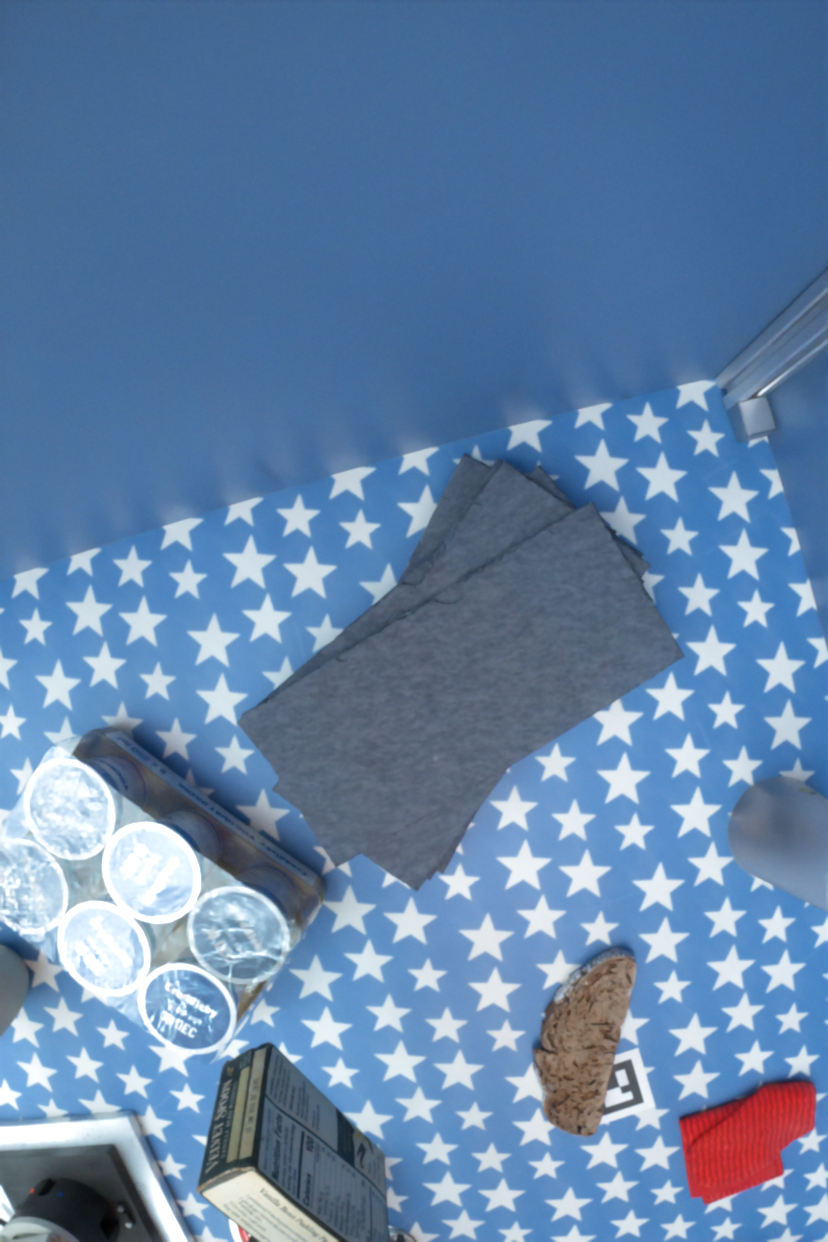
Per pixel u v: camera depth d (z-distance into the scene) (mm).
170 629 591
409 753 529
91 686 589
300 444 489
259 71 159
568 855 587
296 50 155
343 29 152
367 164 212
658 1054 582
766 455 600
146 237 214
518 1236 574
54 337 253
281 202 219
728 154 250
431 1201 575
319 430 472
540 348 429
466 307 344
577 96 200
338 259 267
